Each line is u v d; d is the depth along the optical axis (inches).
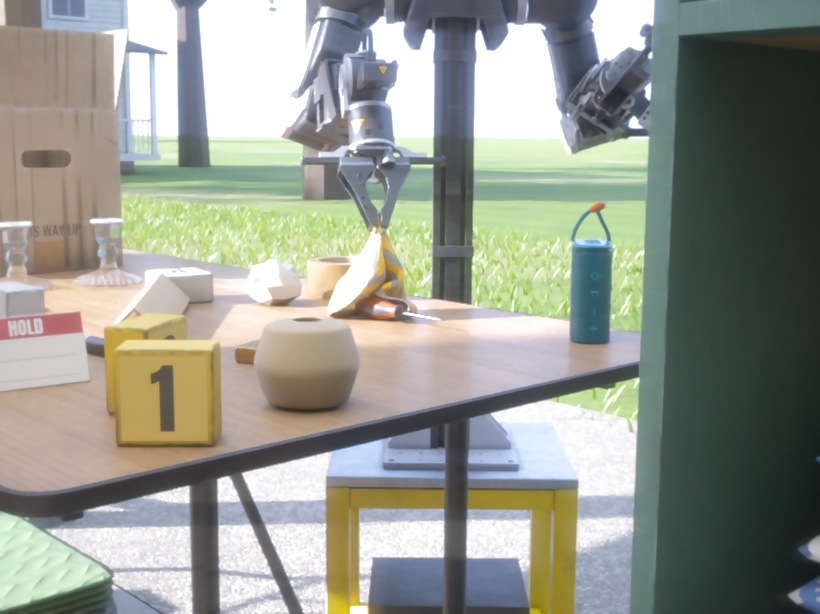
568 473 63.30
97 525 107.21
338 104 56.38
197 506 36.76
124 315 45.64
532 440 70.10
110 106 69.87
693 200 27.06
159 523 107.92
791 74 29.56
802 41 27.27
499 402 37.20
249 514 45.84
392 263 52.21
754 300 29.61
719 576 30.07
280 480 121.64
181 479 28.94
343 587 63.41
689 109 26.49
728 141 27.83
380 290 51.84
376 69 51.06
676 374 27.45
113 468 28.58
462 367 41.34
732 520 30.19
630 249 374.97
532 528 74.44
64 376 38.06
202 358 30.13
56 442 30.93
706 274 27.85
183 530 106.07
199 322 50.71
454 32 63.00
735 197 28.36
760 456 30.84
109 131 70.01
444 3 61.81
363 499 62.67
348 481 62.45
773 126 29.24
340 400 34.63
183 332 35.58
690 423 28.16
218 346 31.15
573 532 62.81
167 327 34.53
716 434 29.09
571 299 46.68
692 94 26.50
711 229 27.76
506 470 63.78
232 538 104.09
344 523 62.83
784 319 30.85
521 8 62.36
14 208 66.15
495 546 102.58
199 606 37.30
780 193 29.89
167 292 52.53
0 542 75.52
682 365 27.59
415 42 62.16
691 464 28.42
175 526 107.14
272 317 52.25
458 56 63.13
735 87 27.76
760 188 29.15
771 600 32.30
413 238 391.41
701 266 27.65
